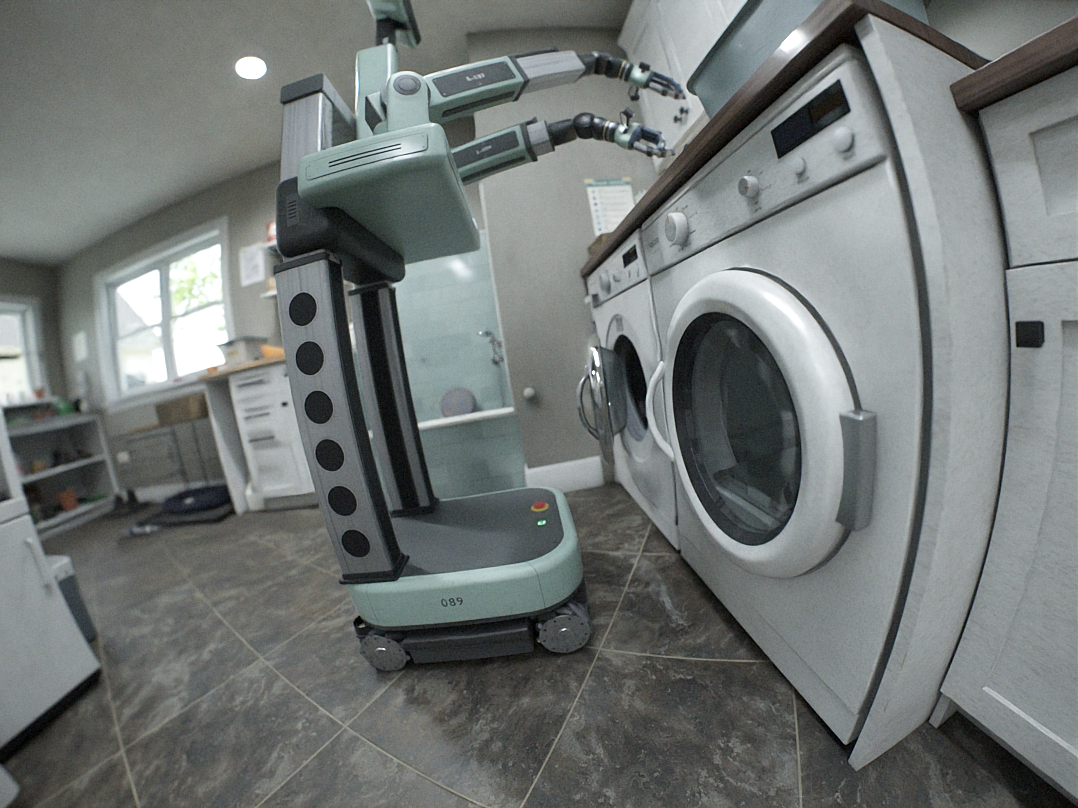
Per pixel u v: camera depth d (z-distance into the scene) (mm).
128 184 1447
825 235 360
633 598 893
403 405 987
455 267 2316
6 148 657
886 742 307
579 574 769
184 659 613
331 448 640
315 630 826
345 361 658
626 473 1524
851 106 259
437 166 548
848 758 331
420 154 527
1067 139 139
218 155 1686
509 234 1589
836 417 361
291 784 367
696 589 875
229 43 963
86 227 1547
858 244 317
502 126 1528
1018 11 270
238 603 918
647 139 848
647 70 811
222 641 720
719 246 591
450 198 687
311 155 503
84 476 1903
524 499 1038
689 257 719
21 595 330
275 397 1754
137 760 303
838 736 360
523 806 378
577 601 786
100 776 244
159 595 888
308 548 1351
